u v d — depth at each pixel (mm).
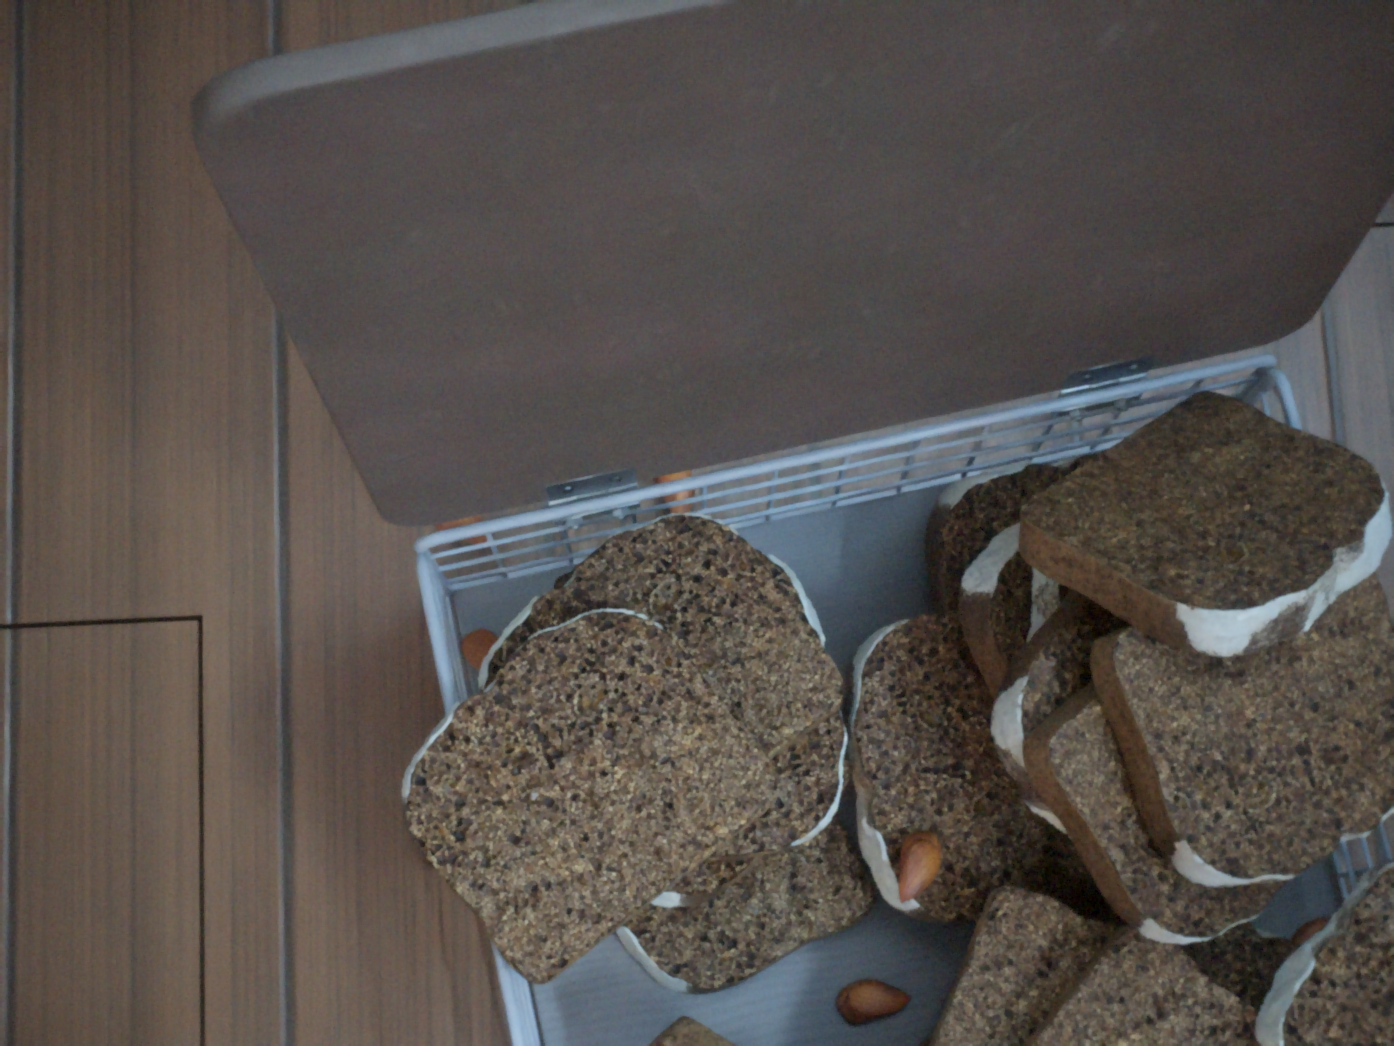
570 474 756
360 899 856
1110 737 735
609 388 689
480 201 550
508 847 743
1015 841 805
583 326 638
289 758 866
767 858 827
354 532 882
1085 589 735
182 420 890
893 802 800
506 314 618
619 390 692
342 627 876
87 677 871
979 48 531
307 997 849
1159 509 745
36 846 859
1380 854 862
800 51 513
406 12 923
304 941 853
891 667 805
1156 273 698
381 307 596
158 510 884
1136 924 744
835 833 829
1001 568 786
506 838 744
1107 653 725
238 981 850
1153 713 721
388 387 649
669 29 491
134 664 873
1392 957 740
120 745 867
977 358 736
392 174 526
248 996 849
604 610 758
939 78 541
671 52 501
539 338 639
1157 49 552
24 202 907
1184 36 549
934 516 841
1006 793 807
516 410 689
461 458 718
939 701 806
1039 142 588
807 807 780
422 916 855
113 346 896
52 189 908
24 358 895
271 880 857
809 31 506
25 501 884
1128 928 756
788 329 675
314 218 539
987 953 771
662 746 750
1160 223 660
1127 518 741
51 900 856
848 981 835
